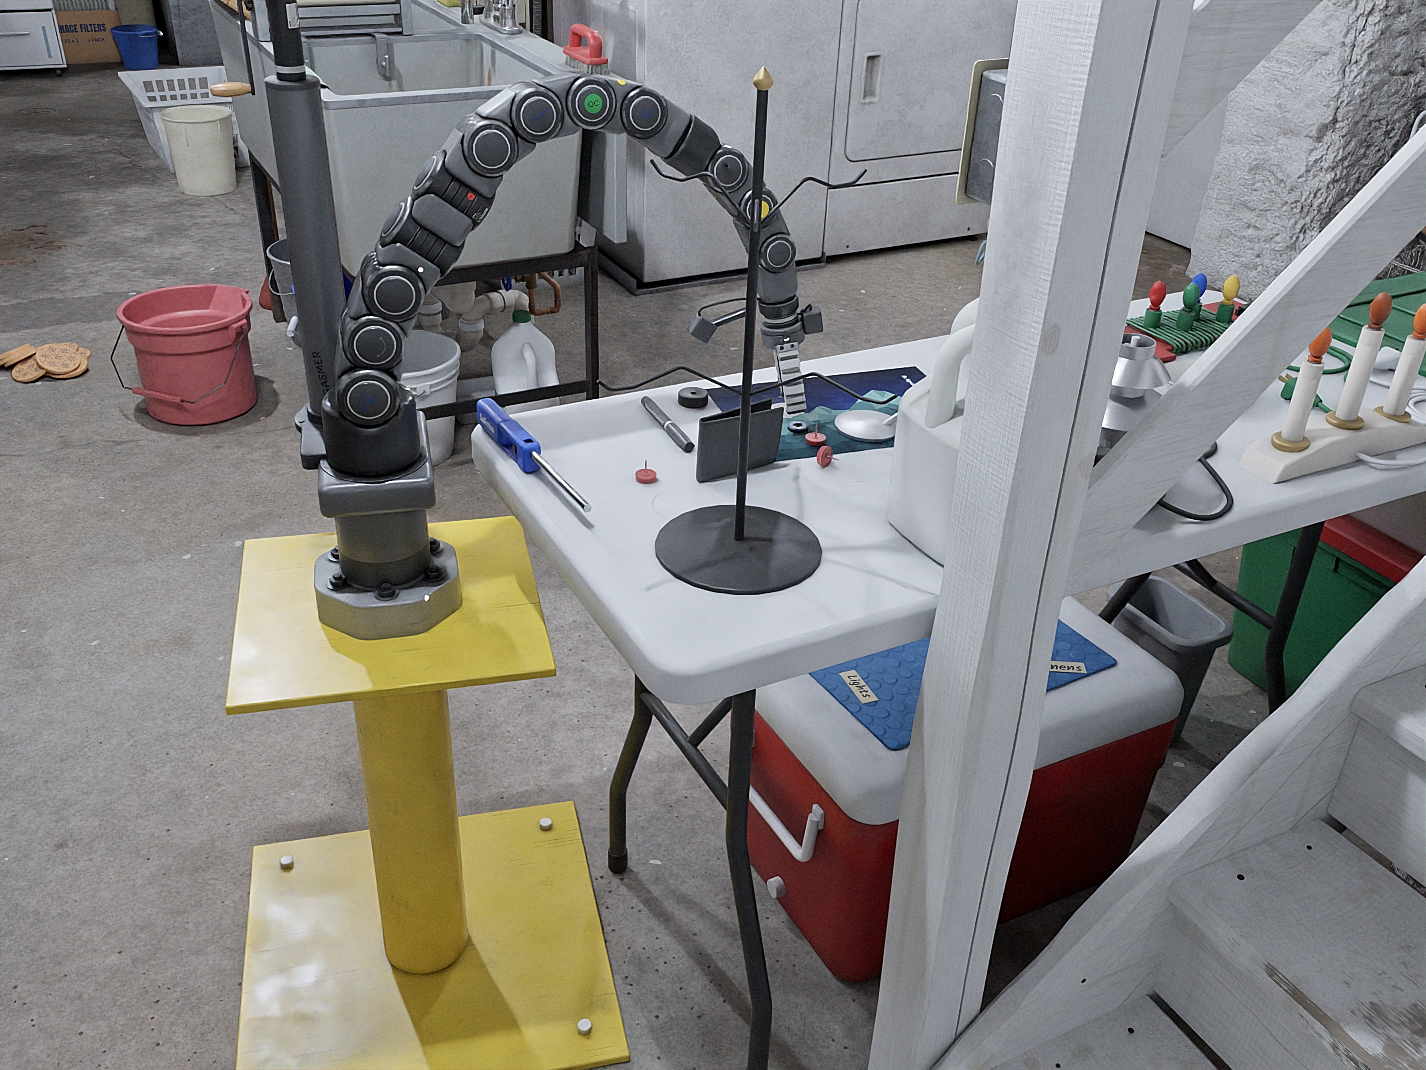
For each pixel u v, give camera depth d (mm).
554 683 2325
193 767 2106
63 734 2166
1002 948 1837
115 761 2113
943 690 1238
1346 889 1432
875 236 4362
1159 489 1224
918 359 1756
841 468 1476
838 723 1684
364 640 1438
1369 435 1517
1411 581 1422
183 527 2745
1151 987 1535
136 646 2381
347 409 1329
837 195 4214
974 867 1317
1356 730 1467
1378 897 1424
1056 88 941
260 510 2817
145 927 1821
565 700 2284
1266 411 1646
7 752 2124
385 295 1289
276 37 1266
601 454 1486
